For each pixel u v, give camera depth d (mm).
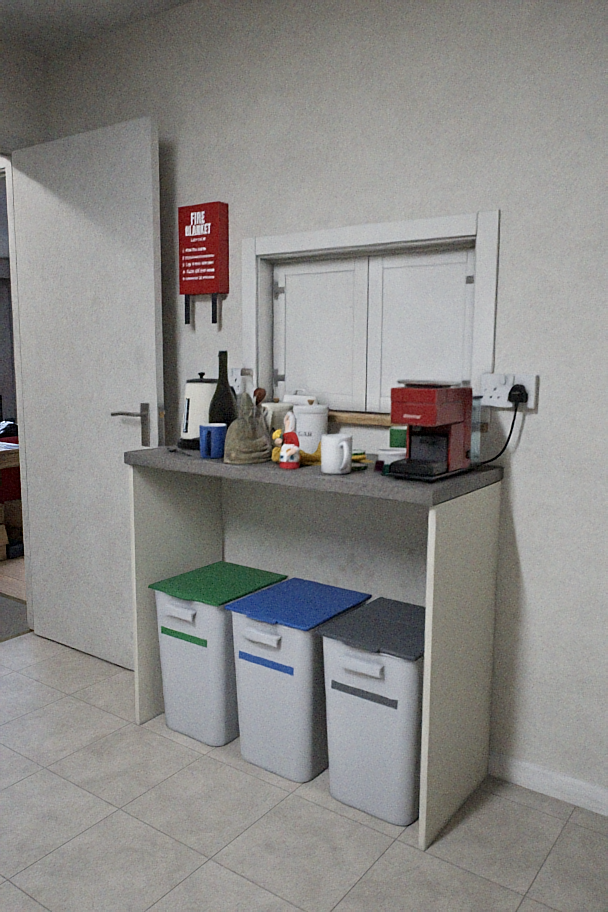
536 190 1879
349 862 1753
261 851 1790
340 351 2367
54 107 2949
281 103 2308
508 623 2054
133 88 2679
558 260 1867
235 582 2346
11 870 1718
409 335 2216
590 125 1787
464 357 2118
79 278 2711
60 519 2945
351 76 2153
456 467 1828
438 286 2144
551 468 1936
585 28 1770
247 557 2605
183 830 1867
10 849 1791
